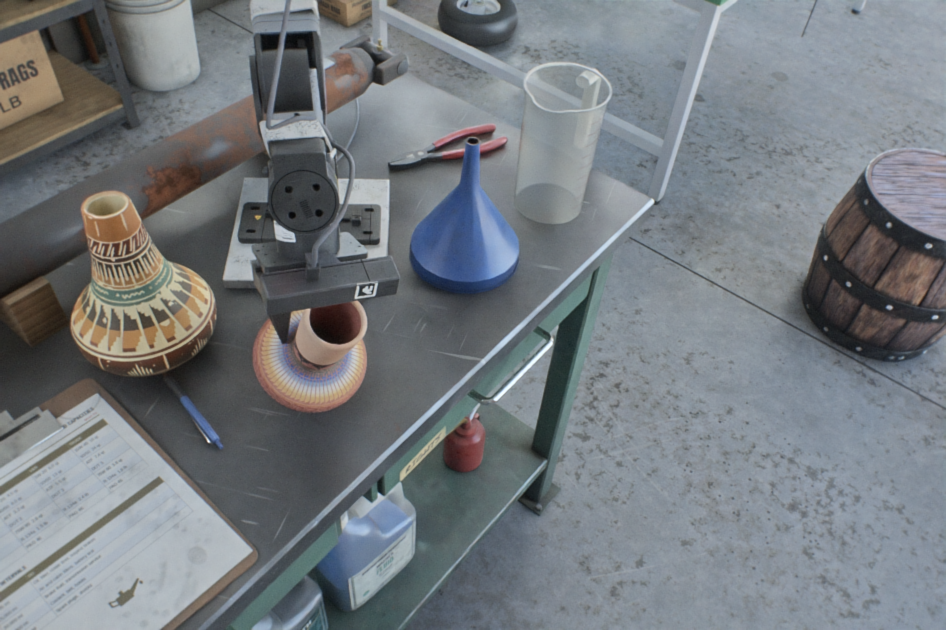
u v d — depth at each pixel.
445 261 1.037
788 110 3.056
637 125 2.918
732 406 2.088
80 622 0.737
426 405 0.932
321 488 0.851
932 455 2.028
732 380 2.147
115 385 0.920
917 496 1.944
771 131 2.953
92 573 0.768
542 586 1.726
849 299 2.129
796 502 1.909
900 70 3.320
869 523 1.885
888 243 1.984
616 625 1.681
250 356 0.962
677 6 3.562
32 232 0.915
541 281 1.081
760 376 2.163
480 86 3.018
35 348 0.948
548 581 1.735
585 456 1.954
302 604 1.284
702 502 1.891
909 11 3.690
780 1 3.666
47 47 2.792
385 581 1.476
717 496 1.905
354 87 1.209
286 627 1.247
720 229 2.560
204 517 0.814
